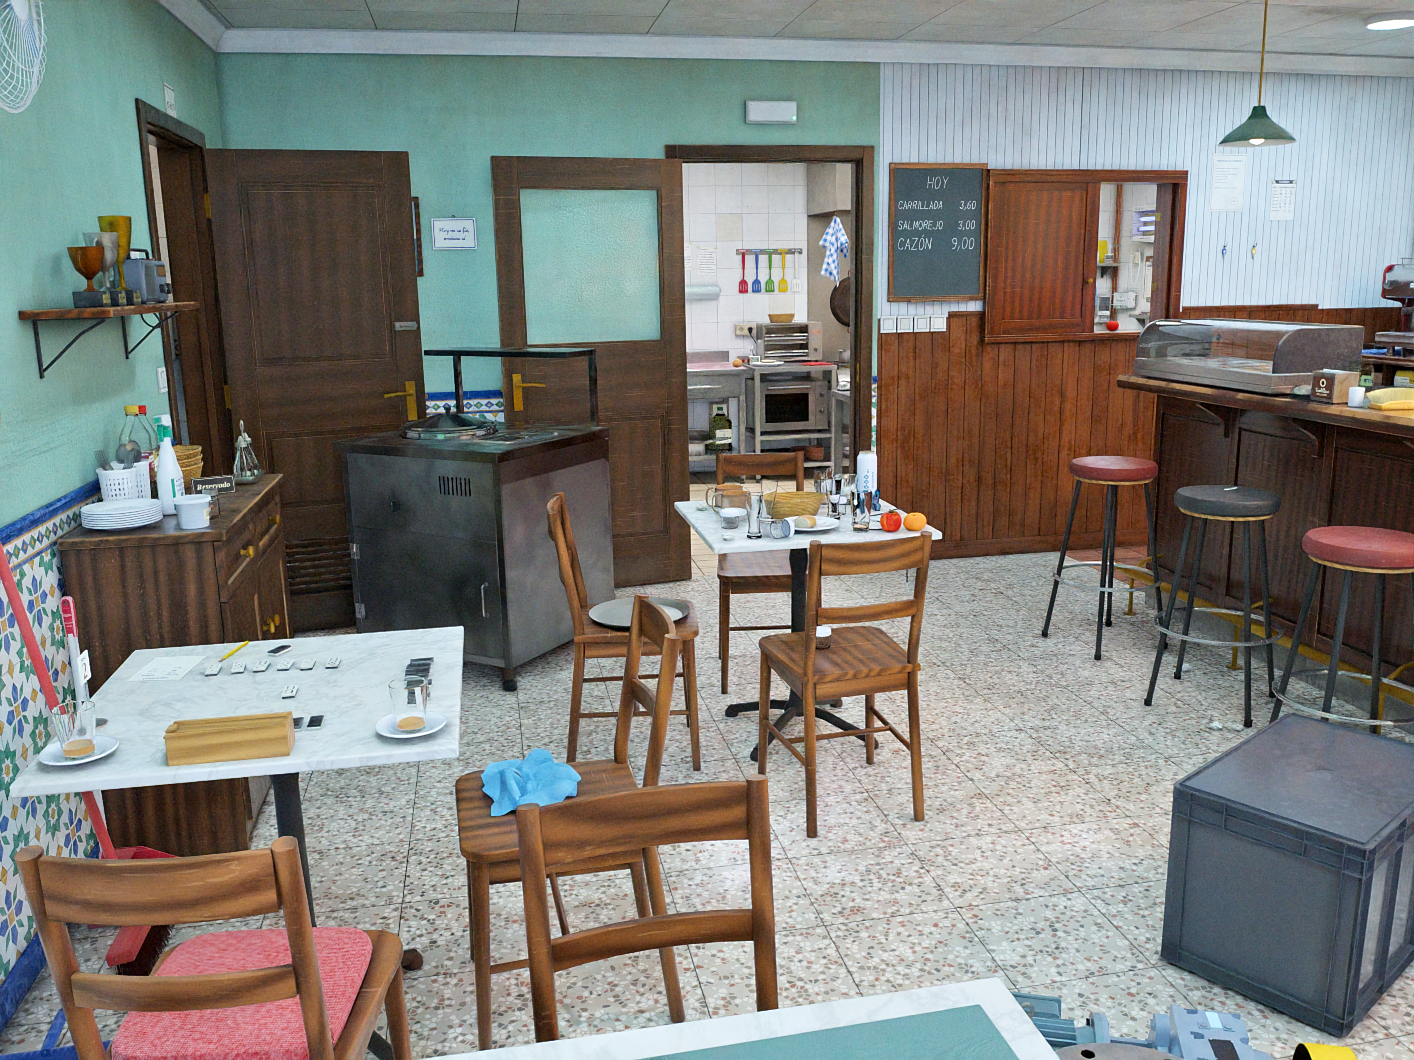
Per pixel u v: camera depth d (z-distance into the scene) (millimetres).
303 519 4932
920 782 3182
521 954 2596
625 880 2911
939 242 5751
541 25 4991
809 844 3079
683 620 3579
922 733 3808
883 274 5738
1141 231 8718
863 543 2945
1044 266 5873
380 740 1942
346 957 1751
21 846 2515
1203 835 2408
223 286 4639
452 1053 2262
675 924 1563
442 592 4316
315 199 4708
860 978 2484
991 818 3204
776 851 3045
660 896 2281
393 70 5097
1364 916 2206
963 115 5652
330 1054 1525
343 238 4777
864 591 5527
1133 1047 1657
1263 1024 2296
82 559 2827
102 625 2869
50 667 2748
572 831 1518
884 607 3030
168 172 4556
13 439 2609
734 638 4848
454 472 4170
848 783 3444
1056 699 4086
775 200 8684
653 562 5698
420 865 3002
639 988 2464
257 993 1452
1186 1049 1727
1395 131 6141
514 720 3987
